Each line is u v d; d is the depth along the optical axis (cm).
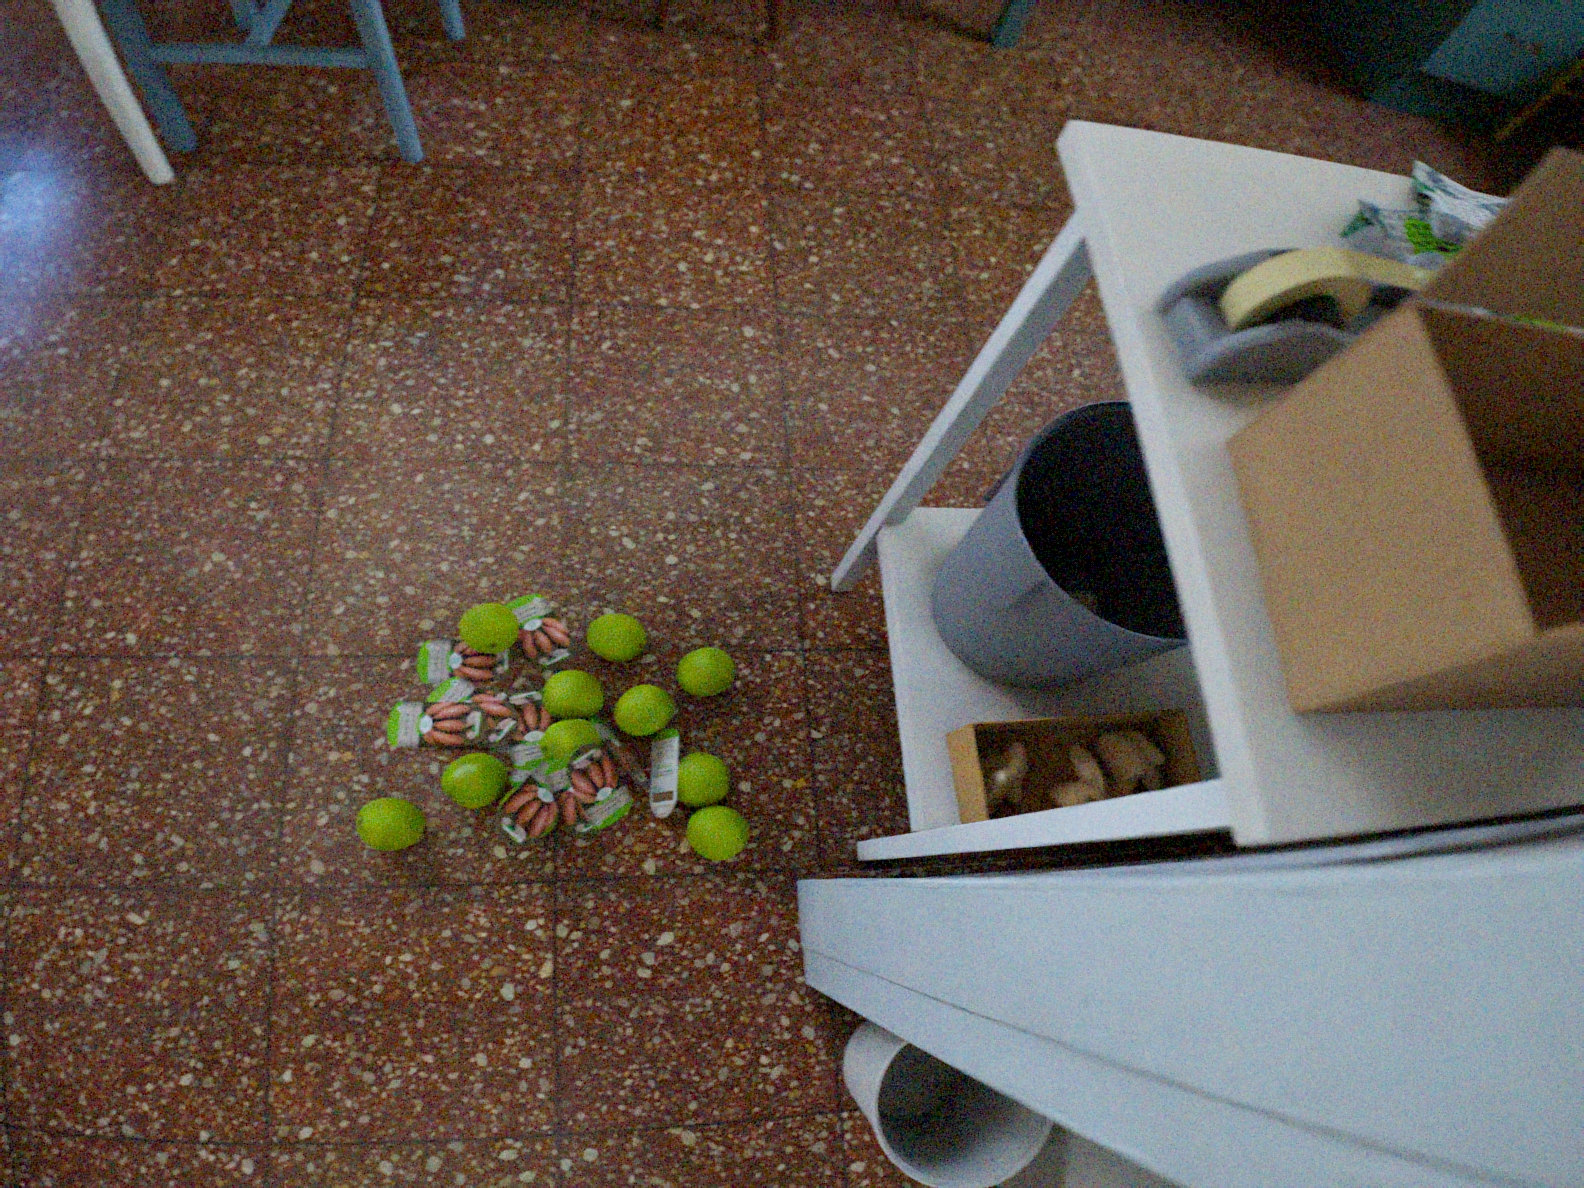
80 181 125.6
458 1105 90.1
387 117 139.9
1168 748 88.7
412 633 108.8
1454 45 170.1
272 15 117.9
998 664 85.9
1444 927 20.4
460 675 107.7
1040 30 179.4
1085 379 142.7
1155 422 42.7
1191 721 93.8
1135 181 48.7
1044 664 80.5
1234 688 37.3
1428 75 181.0
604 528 118.5
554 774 98.1
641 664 112.3
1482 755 38.2
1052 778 88.4
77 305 117.6
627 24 158.2
